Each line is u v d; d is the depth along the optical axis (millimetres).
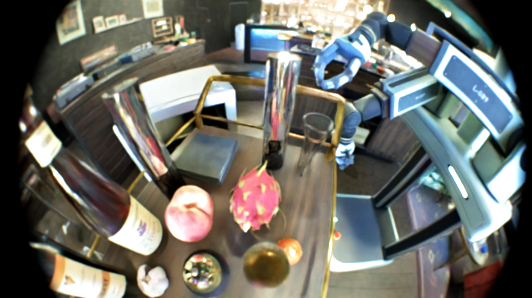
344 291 740
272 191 255
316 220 294
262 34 3298
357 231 786
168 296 168
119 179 1063
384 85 335
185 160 338
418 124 361
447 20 1958
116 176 1034
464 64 122
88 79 585
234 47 5935
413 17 2789
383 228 791
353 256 686
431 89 295
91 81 618
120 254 190
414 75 313
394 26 211
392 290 691
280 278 138
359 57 256
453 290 502
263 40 3398
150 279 156
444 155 258
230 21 5055
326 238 268
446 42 133
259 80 406
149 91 551
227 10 4583
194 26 3543
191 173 320
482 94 111
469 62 110
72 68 997
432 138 303
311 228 282
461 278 543
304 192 337
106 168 904
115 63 819
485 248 361
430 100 325
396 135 1283
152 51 1096
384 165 1548
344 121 406
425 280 671
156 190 303
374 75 987
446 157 250
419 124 357
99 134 784
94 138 743
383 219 834
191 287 161
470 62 108
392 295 664
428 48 176
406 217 1101
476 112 136
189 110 501
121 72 809
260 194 240
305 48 1056
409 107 349
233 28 5277
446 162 249
